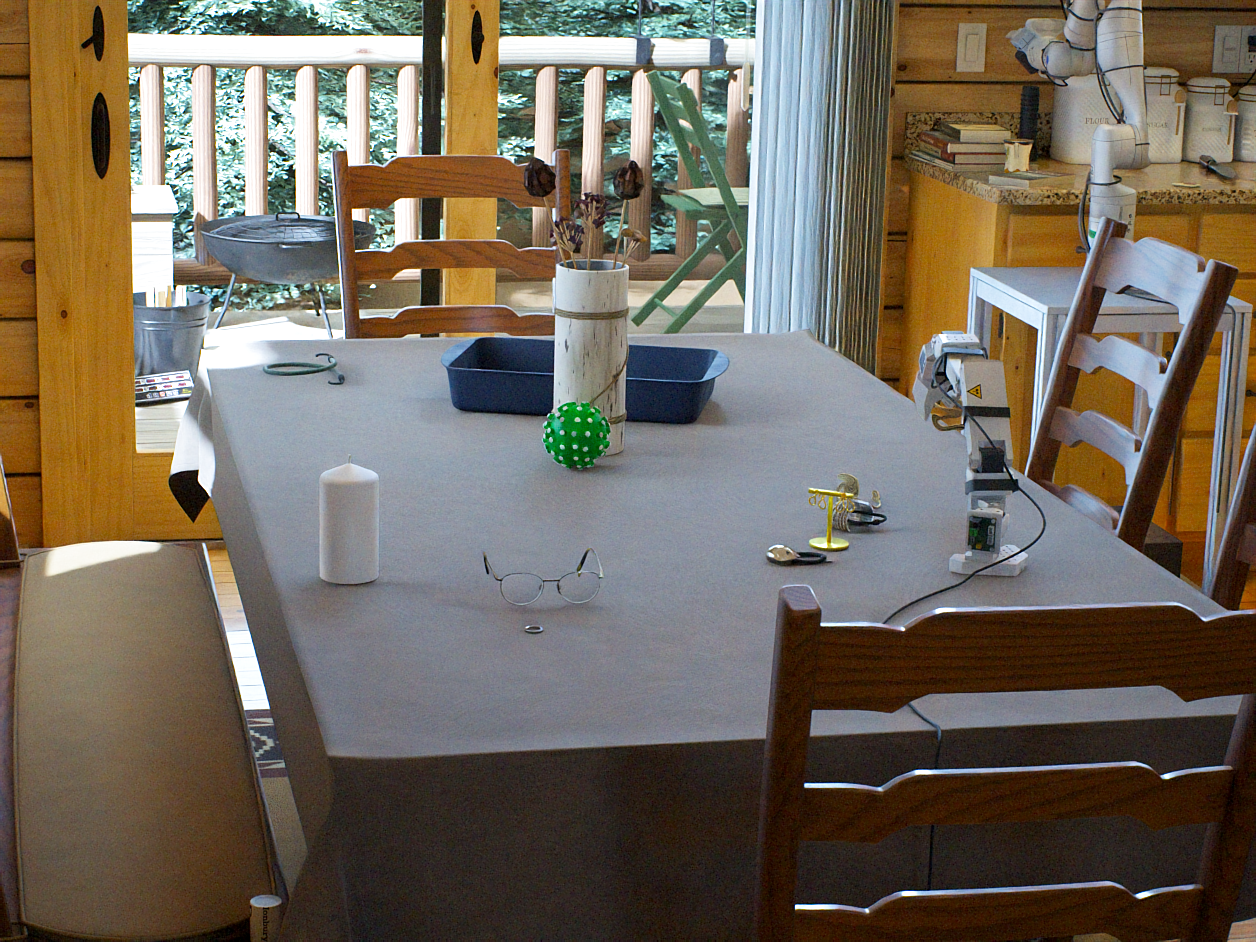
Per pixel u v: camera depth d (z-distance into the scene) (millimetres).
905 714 2647
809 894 2593
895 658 2075
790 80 5889
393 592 3021
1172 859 2677
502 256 4903
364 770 2449
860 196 5999
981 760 2595
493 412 3959
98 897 2792
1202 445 5787
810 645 2049
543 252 4911
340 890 2452
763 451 3765
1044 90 6155
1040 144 6143
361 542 3037
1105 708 2680
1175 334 5666
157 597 3882
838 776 2566
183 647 3644
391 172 4861
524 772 2487
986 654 2080
